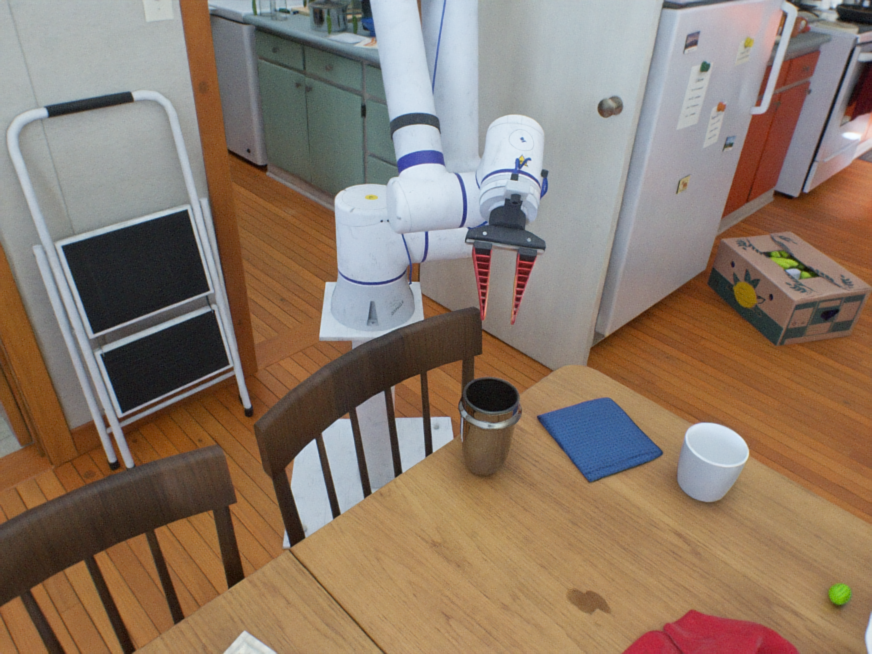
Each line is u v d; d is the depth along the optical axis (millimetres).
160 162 1747
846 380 2414
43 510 707
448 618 770
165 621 1533
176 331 1850
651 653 742
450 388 2278
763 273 2595
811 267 2641
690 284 2941
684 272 2646
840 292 2494
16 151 1461
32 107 1477
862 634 771
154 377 1837
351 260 1445
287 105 3334
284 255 2990
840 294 2497
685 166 2214
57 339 1755
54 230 1629
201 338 1908
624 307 2365
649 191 2102
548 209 2106
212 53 1701
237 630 745
